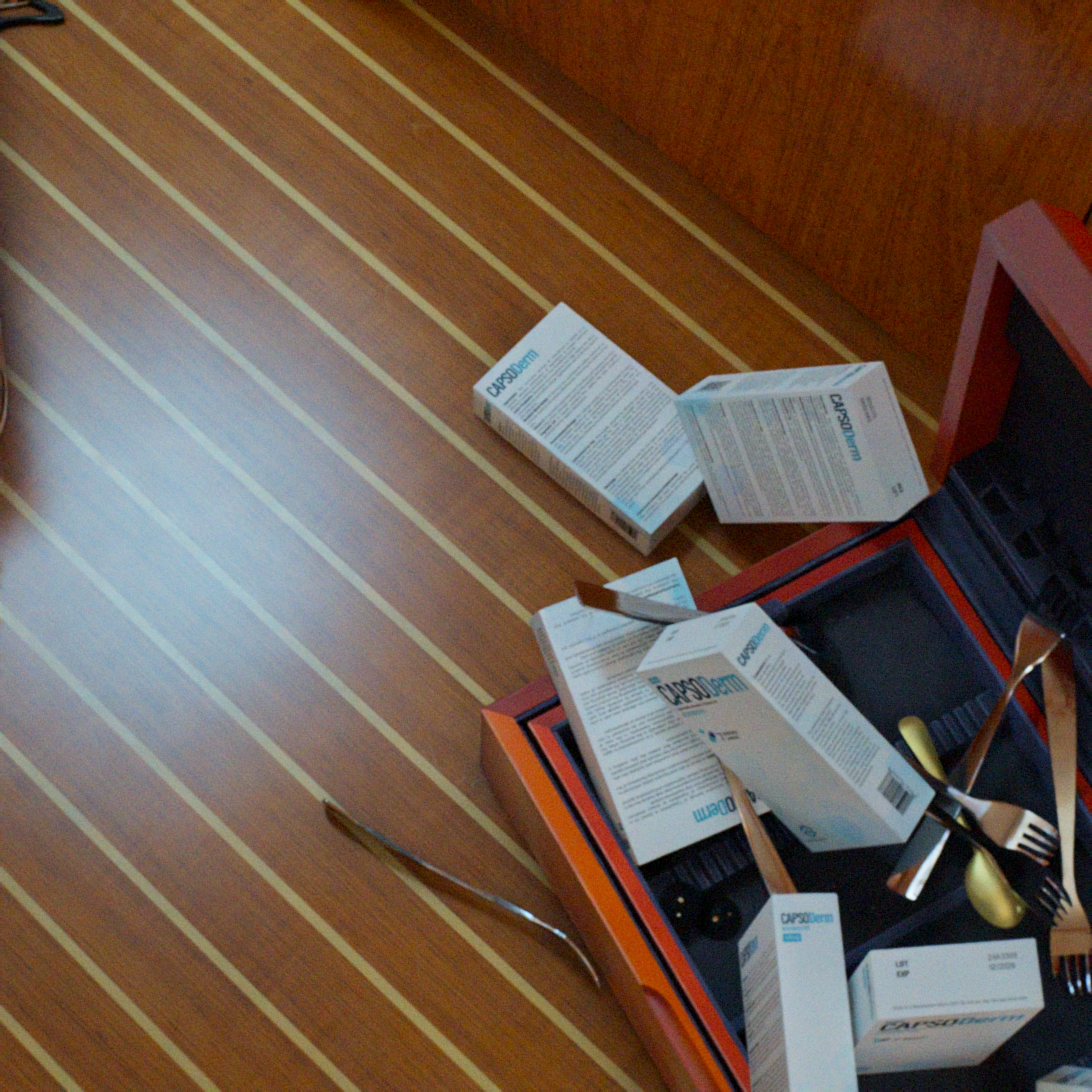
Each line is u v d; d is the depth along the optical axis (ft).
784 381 4.327
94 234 4.929
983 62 3.952
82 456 4.705
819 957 3.709
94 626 4.548
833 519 4.333
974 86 4.021
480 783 4.431
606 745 4.039
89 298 4.862
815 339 4.861
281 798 4.409
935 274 4.563
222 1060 4.192
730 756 3.997
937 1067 3.983
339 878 4.345
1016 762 4.232
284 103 5.083
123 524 4.643
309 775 4.430
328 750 4.452
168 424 4.740
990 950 3.580
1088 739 4.155
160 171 5.001
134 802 4.397
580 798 4.090
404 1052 4.207
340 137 5.048
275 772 4.430
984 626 4.274
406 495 4.685
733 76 4.604
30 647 4.525
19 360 4.795
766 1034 3.770
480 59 5.145
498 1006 4.248
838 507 4.306
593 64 4.997
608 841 4.058
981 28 3.887
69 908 4.305
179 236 4.931
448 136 5.055
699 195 5.006
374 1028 4.225
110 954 4.270
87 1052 4.190
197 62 5.126
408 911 4.321
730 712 3.873
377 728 4.473
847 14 4.156
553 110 5.091
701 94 4.748
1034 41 3.802
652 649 3.990
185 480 4.687
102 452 4.710
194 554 4.619
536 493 4.694
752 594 4.264
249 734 4.461
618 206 4.988
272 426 4.744
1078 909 4.078
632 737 4.049
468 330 4.849
